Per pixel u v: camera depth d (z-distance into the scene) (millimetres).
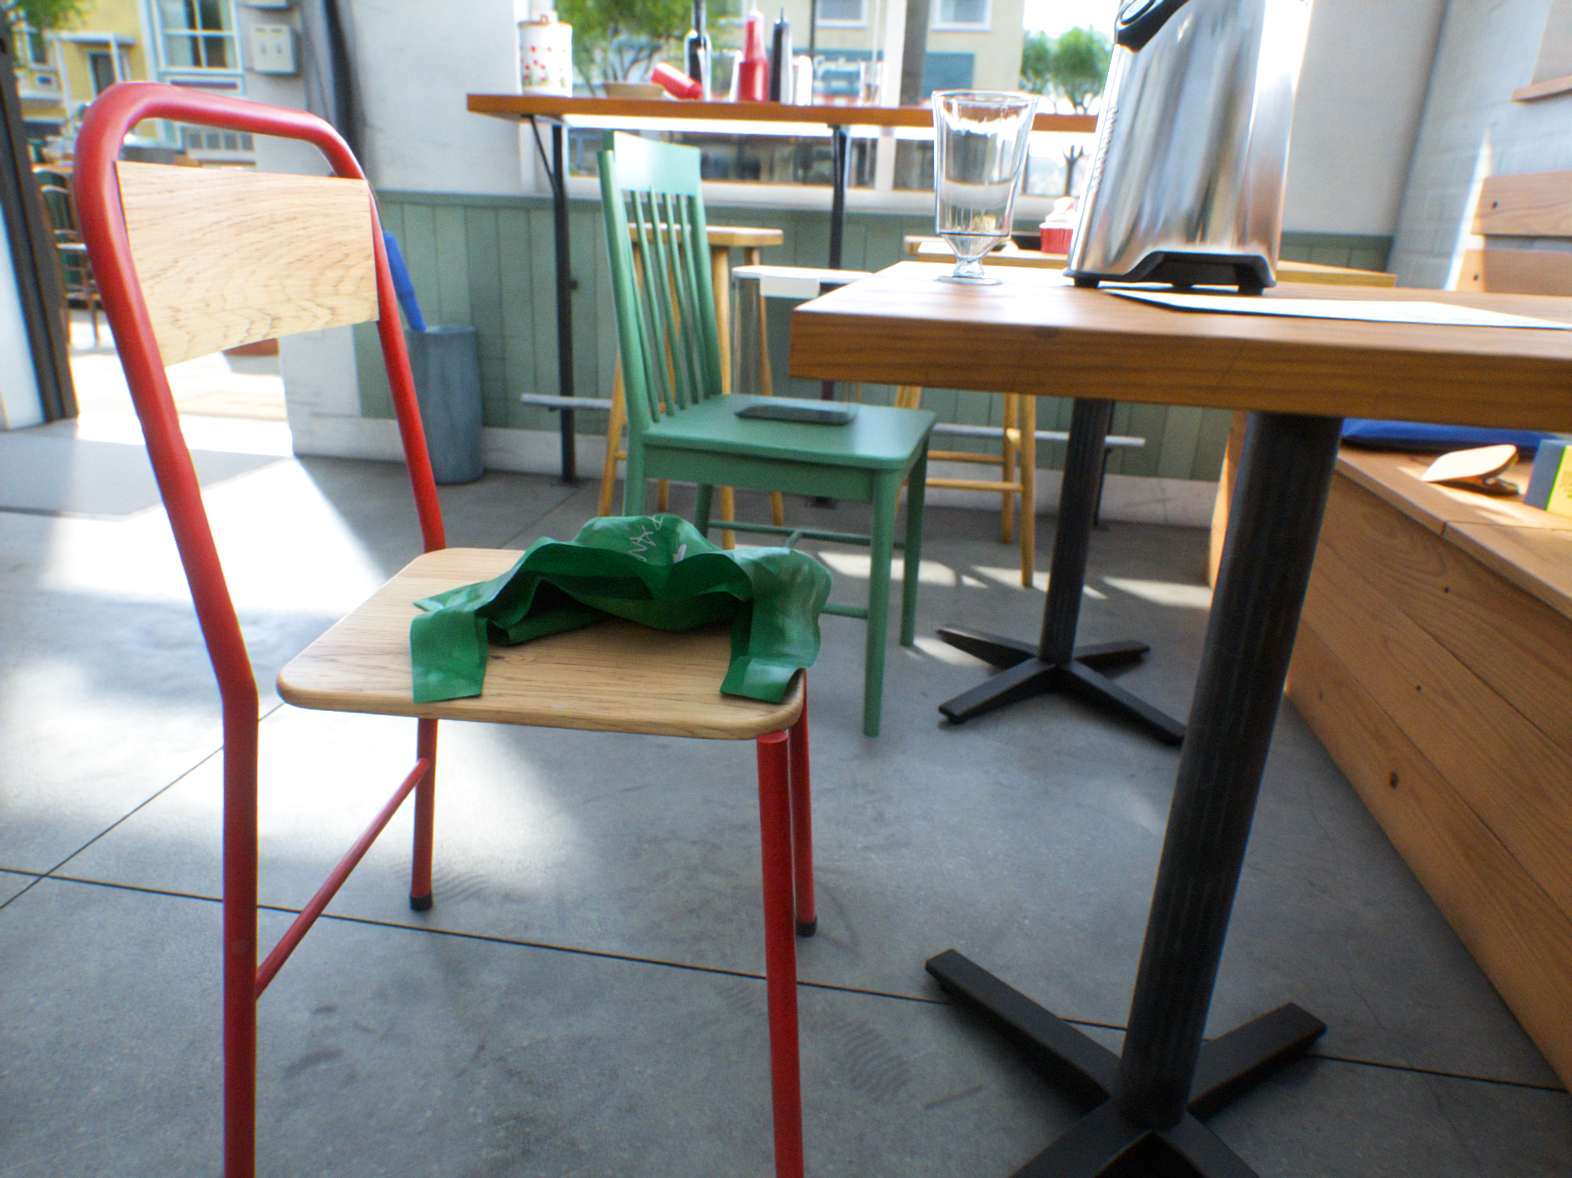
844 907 1237
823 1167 898
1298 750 1668
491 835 1345
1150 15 646
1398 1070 1033
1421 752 1361
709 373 1912
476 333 3037
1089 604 2271
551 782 1475
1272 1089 1002
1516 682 1163
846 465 1510
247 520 2576
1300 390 421
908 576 1953
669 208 1727
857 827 1401
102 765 1465
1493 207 2077
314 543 2430
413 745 1557
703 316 1881
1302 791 1545
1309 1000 1122
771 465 1558
